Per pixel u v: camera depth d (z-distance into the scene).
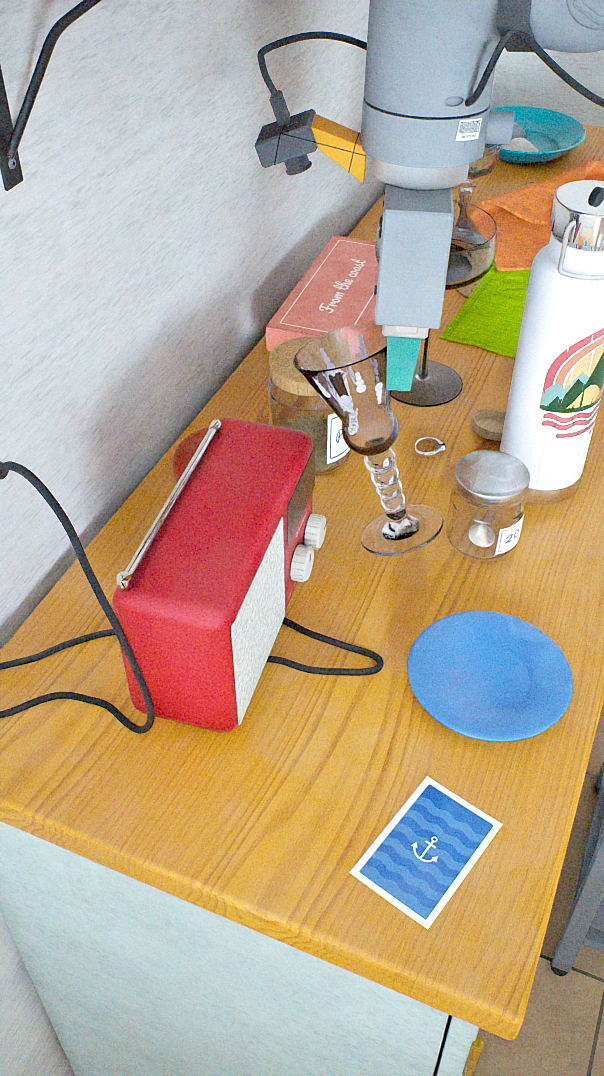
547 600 0.768
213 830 0.625
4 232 0.638
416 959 0.565
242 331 1.039
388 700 0.699
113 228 0.756
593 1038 1.331
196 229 0.882
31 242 0.667
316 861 0.610
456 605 0.765
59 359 0.736
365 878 0.600
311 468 0.727
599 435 0.919
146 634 0.614
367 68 0.567
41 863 0.736
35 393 0.719
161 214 0.817
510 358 1.014
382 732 0.679
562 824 0.627
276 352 0.840
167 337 0.886
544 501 0.844
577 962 1.405
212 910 0.610
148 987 0.820
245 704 0.668
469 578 0.786
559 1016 1.352
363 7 1.108
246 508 0.657
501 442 0.850
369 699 0.699
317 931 0.578
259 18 0.884
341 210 1.222
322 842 0.619
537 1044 1.326
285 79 0.969
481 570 0.792
